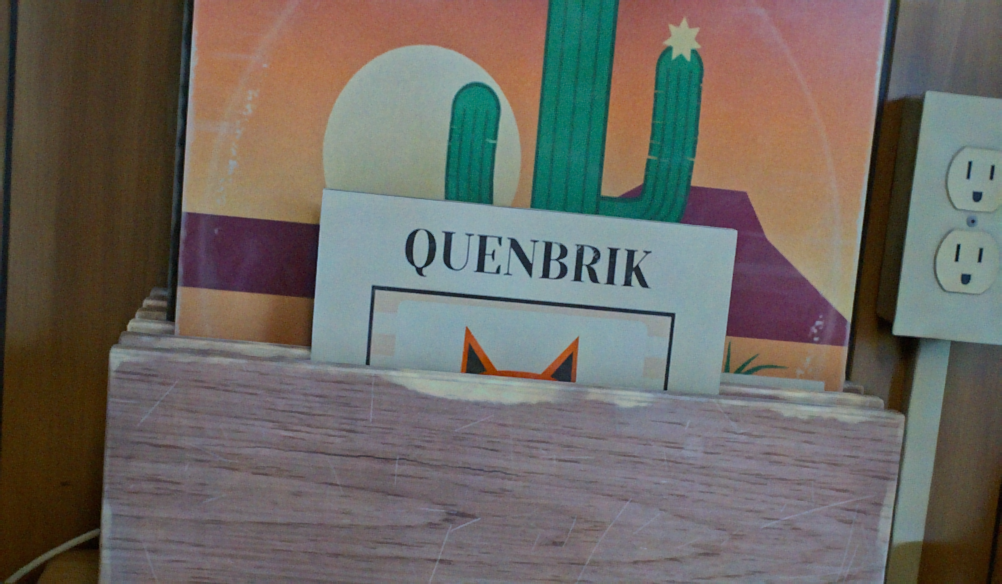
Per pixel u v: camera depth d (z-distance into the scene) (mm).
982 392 794
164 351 588
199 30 614
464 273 610
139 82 715
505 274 612
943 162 732
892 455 630
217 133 621
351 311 607
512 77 633
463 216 606
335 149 627
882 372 785
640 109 641
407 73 627
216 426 593
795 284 660
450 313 612
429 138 632
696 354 627
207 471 596
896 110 762
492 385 604
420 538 611
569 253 614
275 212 628
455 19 626
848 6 646
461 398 603
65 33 707
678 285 622
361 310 607
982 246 740
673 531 624
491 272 611
